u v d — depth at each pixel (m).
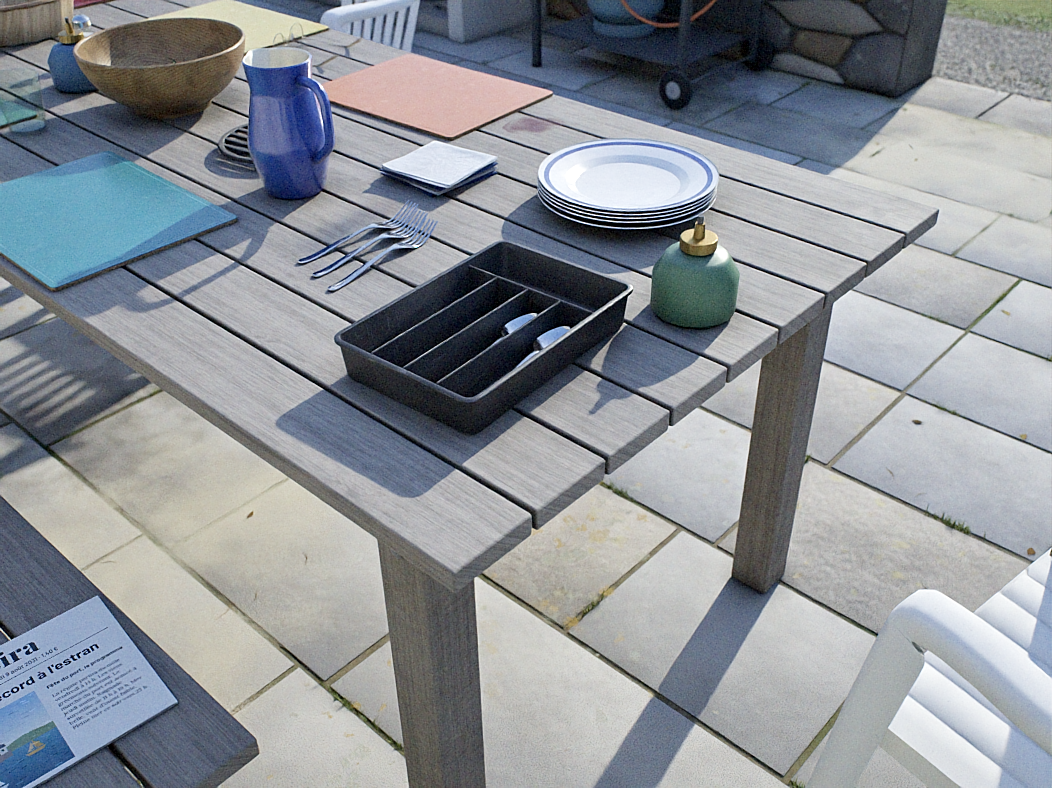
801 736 1.617
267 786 1.557
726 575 1.901
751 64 4.171
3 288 2.809
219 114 1.781
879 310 2.656
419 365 1.072
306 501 2.083
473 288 1.241
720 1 4.131
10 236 1.398
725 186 1.514
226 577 1.913
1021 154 3.460
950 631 0.941
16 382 2.441
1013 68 4.170
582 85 4.047
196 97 1.726
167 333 1.203
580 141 1.661
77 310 1.248
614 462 1.020
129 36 1.846
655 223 1.380
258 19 2.226
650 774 1.565
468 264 1.235
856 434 2.240
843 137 3.602
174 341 1.189
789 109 3.832
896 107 3.841
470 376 1.071
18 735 1.095
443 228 1.415
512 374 1.036
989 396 2.345
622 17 4.028
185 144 1.672
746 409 2.316
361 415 1.068
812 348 1.574
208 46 1.870
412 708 1.198
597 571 1.913
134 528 2.025
